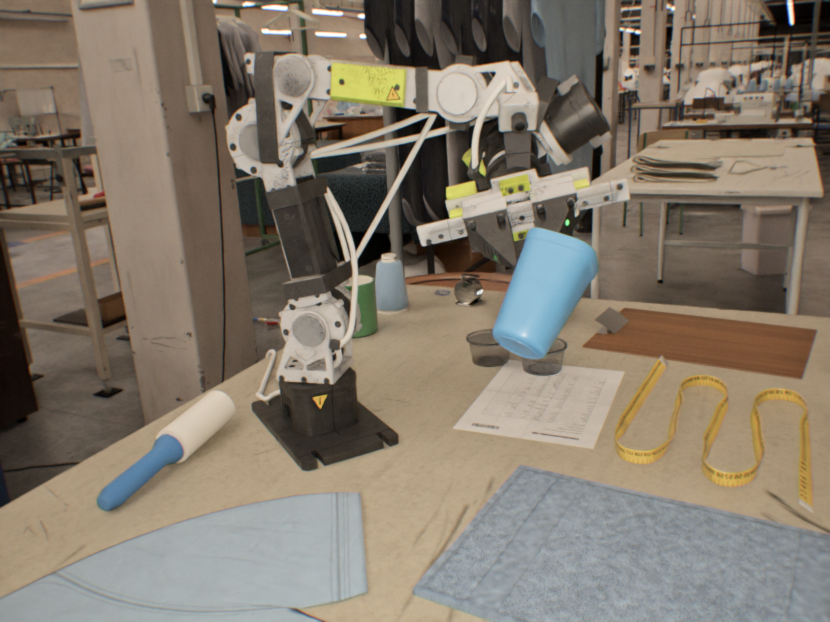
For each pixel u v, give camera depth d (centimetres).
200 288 271.6
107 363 330.6
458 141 165.7
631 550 68.7
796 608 60.4
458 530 73.9
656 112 1187.9
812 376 105.3
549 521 73.8
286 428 95.3
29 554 73.7
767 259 461.8
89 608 64.9
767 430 90.6
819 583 63.1
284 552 71.3
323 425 93.4
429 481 83.1
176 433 88.4
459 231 72.6
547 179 71.5
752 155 343.0
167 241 263.5
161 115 248.2
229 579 67.8
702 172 272.7
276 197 85.6
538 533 71.9
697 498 77.2
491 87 75.6
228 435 96.7
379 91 78.9
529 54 148.5
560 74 151.0
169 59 248.4
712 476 79.3
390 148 185.4
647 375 108.6
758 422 90.3
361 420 96.4
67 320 336.6
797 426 91.2
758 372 107.2
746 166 311.4
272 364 118.7
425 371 114.3
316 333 89.2
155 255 268.1
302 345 90.6
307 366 91.7
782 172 289.6
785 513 73.9
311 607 64.1
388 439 91.2
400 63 163.1
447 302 148.8
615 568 66.3
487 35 148.3
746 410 96.1
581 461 85.7
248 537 73.9
